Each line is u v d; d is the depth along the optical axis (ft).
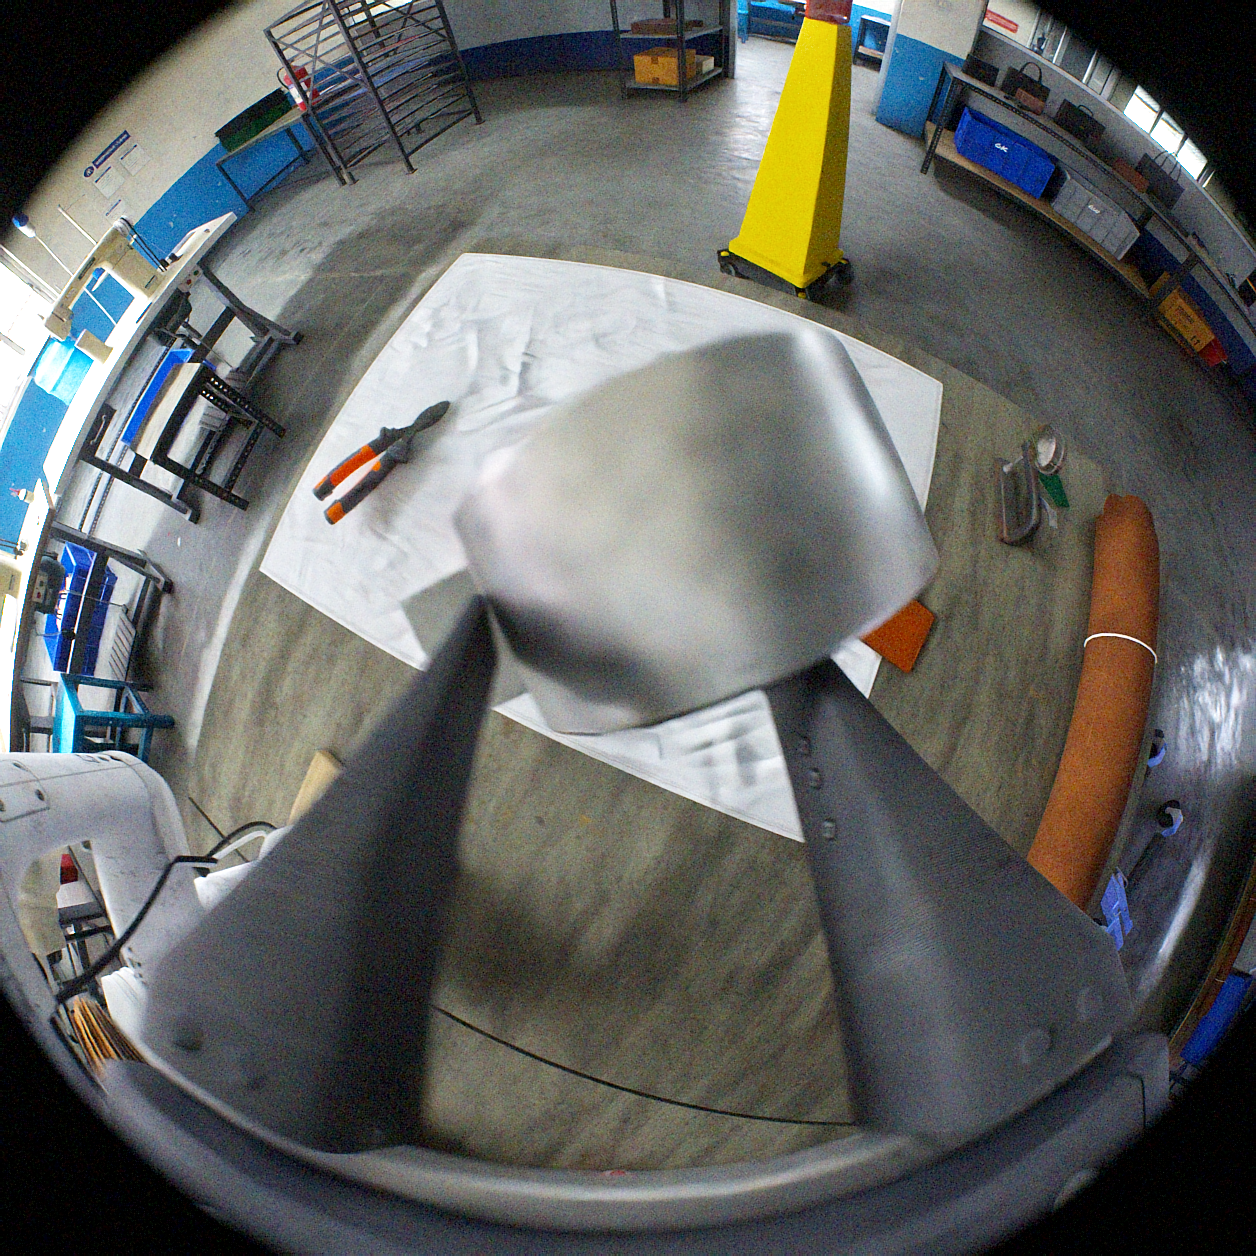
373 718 1.416
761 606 0.213
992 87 2.576
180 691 4.236
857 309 4.394
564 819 1.318
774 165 2.927
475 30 5.217
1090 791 0.949
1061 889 0.882
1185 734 3.047
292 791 1.391
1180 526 3.536
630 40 5.578
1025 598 1.310
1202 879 2.415
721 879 1.249
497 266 1.749
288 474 4.584
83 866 3.897
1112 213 2.991
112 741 4.062
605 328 1.615
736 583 0.212
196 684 4.224
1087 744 1.025
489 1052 1.163
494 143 5.877
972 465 1.412
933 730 1.271
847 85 1.834
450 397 1.612
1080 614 1.274
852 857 0.170
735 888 1.240
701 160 5.207
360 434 1.625
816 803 0.215
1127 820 1.082
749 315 1.584
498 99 6.648
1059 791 1.069
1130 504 1.090
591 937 1.241
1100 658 1.083
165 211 4.483
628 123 5.683
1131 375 4.022
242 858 1.359
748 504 0.208
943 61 2.942
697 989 1.180
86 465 5.750
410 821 0.171
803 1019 1.120
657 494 0.211
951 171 5.126
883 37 5.639
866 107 5.826
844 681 0.228
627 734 1.347
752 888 1.236
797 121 2.329
